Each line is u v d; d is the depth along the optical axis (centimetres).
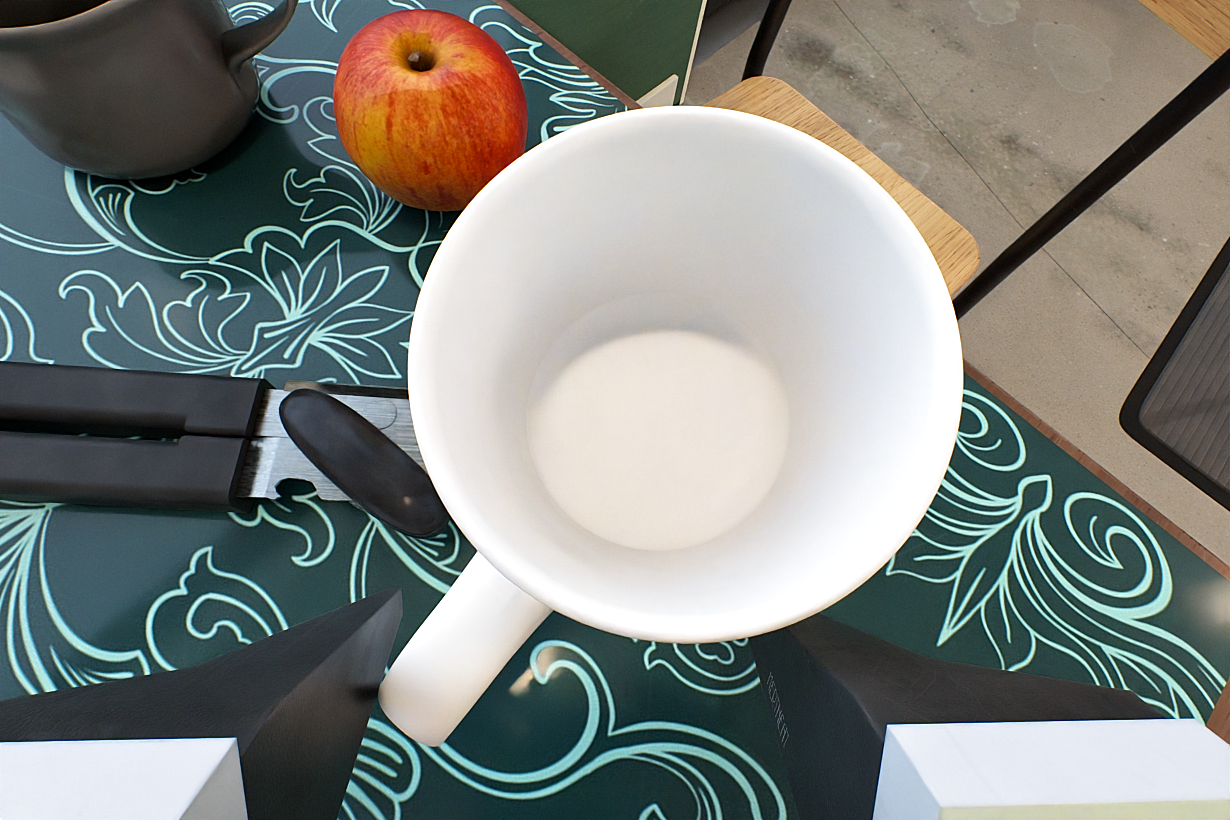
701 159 10.7
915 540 23.2
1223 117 143.9
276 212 25.9
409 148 21.3
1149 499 106.7
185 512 21.2
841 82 136.9
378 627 11.4
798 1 145.3
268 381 23.2
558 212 11.4
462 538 21.7
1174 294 123.6
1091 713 7.8
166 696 7.7
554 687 20.3
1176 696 22.0
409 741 19.4
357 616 11.0
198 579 20.5
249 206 25.9
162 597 20.2
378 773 19.0
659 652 21.0
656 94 117.6
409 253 25.7
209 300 24.2
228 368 23.2
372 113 20.7
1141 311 121.3
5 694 18.9
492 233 10.2
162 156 24.3
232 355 23.4
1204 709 21.9
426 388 9.3
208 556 20.8
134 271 24.3
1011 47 146.2
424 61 21.9
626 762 19.7
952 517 23.7
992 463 24.6
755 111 69.6
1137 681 22.0
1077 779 6.5
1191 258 127.4
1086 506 24.3
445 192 23.2
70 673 19.2
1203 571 23.8
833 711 8.6
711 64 135.3
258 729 7.2
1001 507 24.0
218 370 23.2
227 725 7.2
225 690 7.9
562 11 85.4
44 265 24.1
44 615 19.7
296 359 23.6
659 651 21.0
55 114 21.8
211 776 6.3
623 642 21.0
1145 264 125.7
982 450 24.8
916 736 7.0
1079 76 144.6
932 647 21.8
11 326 23.1
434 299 9.5
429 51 21.7
